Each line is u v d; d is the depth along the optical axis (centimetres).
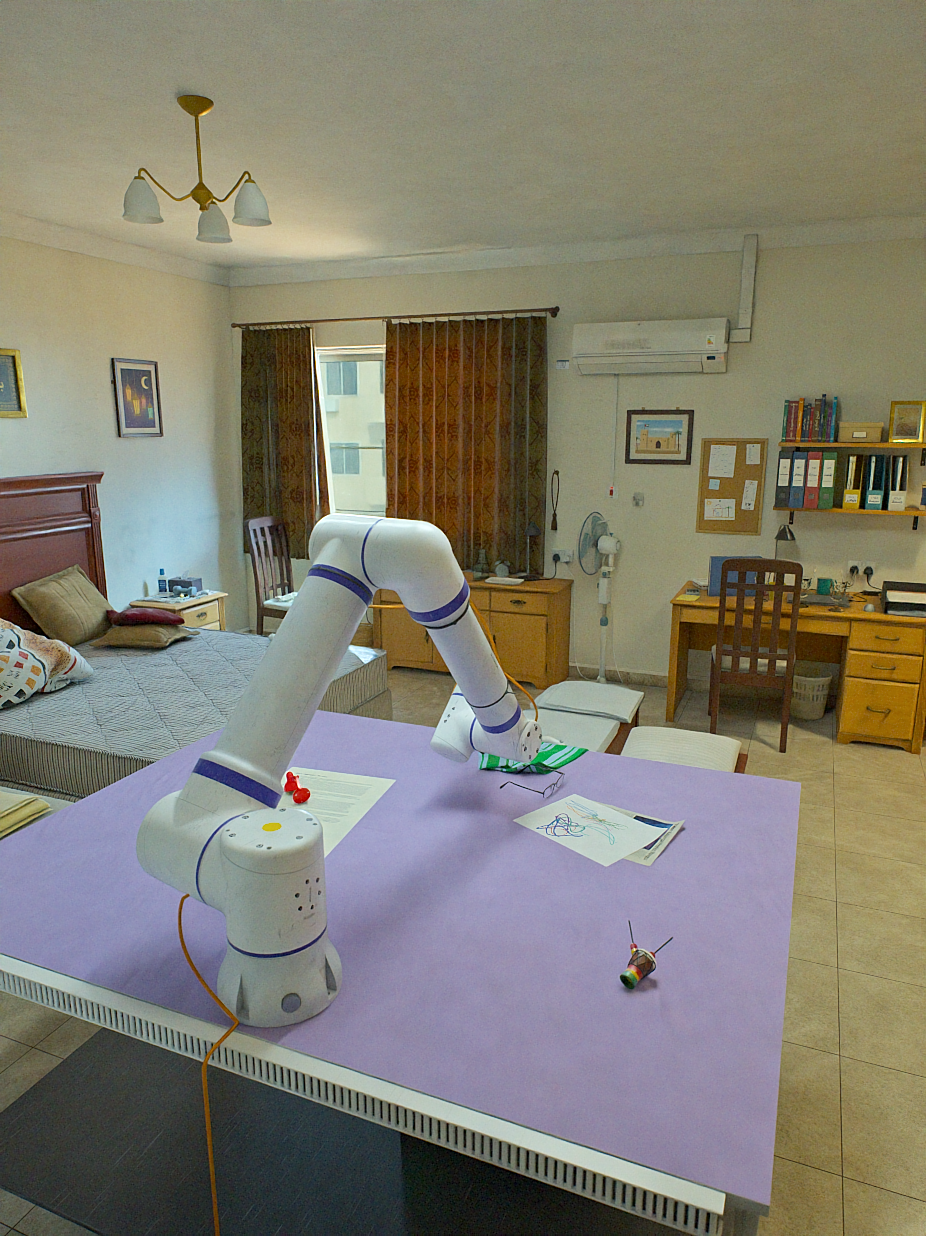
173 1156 180.2
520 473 574.0
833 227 474.6
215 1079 201.2
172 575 609.0
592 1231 163.6
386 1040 126.4
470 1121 112.2
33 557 492.6
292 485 638.2
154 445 581.1
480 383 571.1
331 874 172.7
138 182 288.7
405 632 599.2
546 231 500.4
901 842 363.3
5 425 474.1
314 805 203.5
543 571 576.5
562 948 148.5
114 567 557.6
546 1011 132.7
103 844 184.8
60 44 252.1
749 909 160.4
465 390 572.5
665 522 550.8
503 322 553.2
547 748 237.8
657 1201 102.3
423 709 530.0
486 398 566.7
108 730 354.4
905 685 454.0
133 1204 169.1
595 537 549.5
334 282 603.8
